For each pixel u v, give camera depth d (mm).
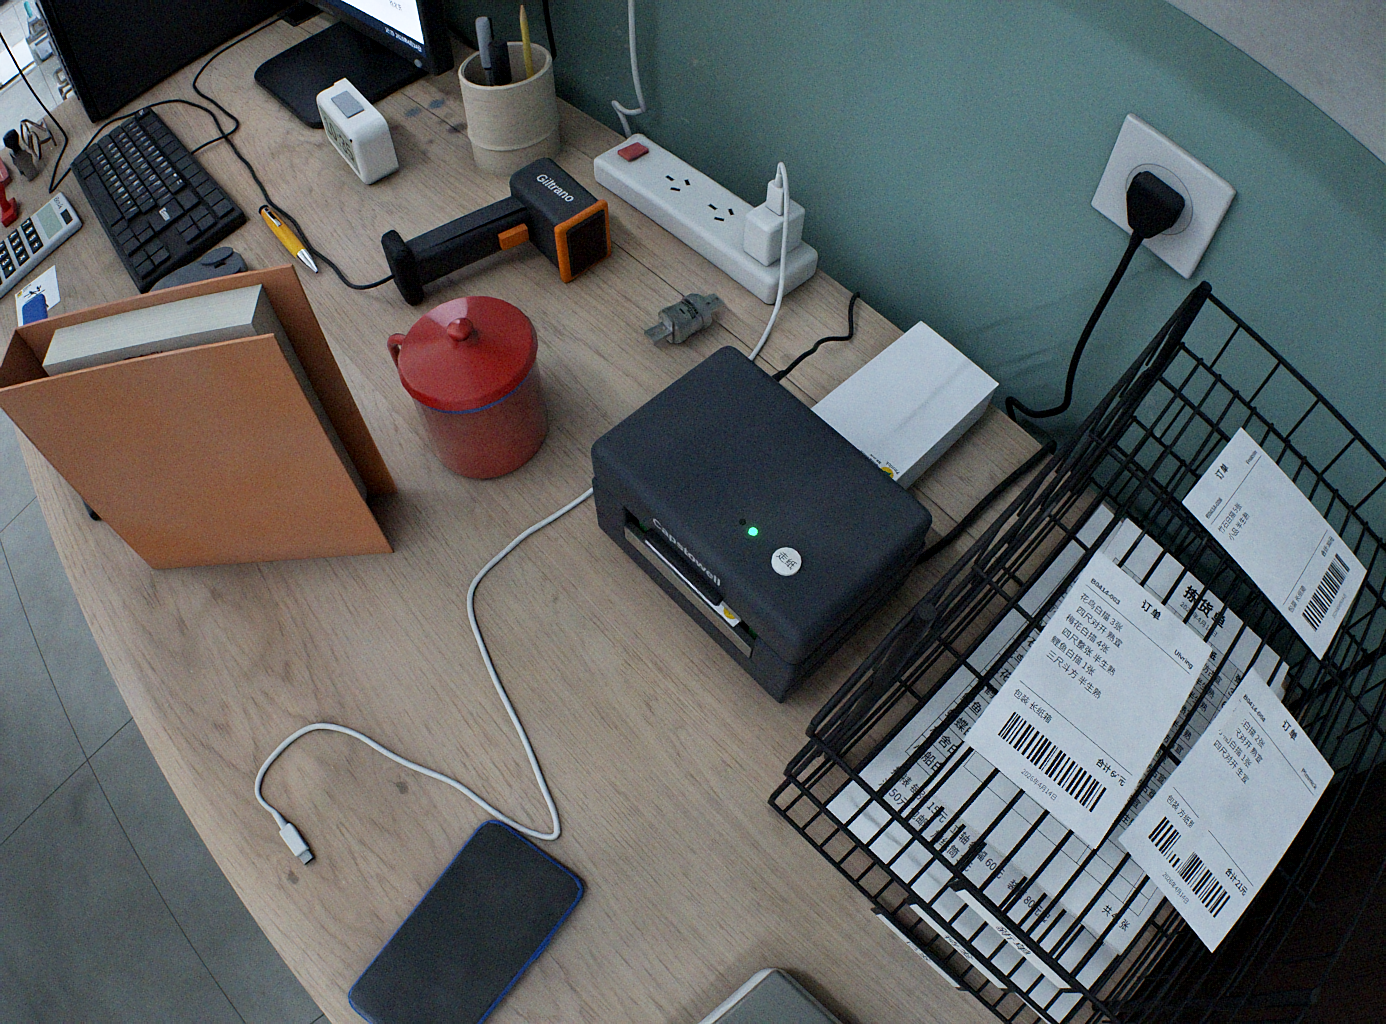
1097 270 563
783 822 520
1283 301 445
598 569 597
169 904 1140
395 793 524
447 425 566
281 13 976
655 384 665
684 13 700
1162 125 439
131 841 1183
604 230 694
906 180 654
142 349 409
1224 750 350
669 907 496
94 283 738
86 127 887
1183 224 469
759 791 529
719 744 543
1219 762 348
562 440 643
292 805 517
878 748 358
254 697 550
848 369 674
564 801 525
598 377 668
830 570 482
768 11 628
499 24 927
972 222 630
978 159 582
